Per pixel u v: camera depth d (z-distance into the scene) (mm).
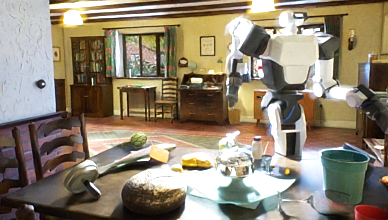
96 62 7383
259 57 1730
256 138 1564
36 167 1635
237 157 1141
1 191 1434
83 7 5417
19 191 1216
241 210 1031
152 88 6566
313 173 1365
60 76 7609
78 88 7157
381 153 3579
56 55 7457
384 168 1426
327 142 4699
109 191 1197
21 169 1513
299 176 1330
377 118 1455
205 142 4710
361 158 1129
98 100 6995
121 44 7360
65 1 4743
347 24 5515
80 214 1034
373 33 5394
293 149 1704
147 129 5687
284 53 1541
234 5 5156
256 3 3916
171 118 6799
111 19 6745
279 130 1629
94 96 7021
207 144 4595
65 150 2629
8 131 1955
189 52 6582
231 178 1130
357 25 5464
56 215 1070
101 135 5283
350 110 5631
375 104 1461
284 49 1538
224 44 6303
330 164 1077
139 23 6926
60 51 7595
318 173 1364
